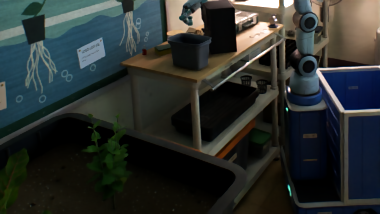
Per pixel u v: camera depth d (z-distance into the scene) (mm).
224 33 2276
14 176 1070
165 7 2540
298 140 2361
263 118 3239
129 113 2397
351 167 2240
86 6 2058
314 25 2294
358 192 2275
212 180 1163
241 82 2954
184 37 2205
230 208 1087
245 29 2694
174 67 2131
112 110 2286
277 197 2606
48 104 1940
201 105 2567
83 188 1216
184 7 2092
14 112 1812
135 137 1302
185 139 2295
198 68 2074
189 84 2028
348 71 2705
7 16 1744
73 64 2028
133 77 2247
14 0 1761
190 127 2278
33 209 1154
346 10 4242
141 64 2189
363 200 2283
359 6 4166
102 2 2138
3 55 1747
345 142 2203
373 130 2200
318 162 2395
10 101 1793
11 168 1084
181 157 1213
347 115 2170
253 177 2633
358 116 2178
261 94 2767
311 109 2323
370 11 4121
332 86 2722
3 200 1016
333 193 2355
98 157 1090
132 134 1318
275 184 2716
